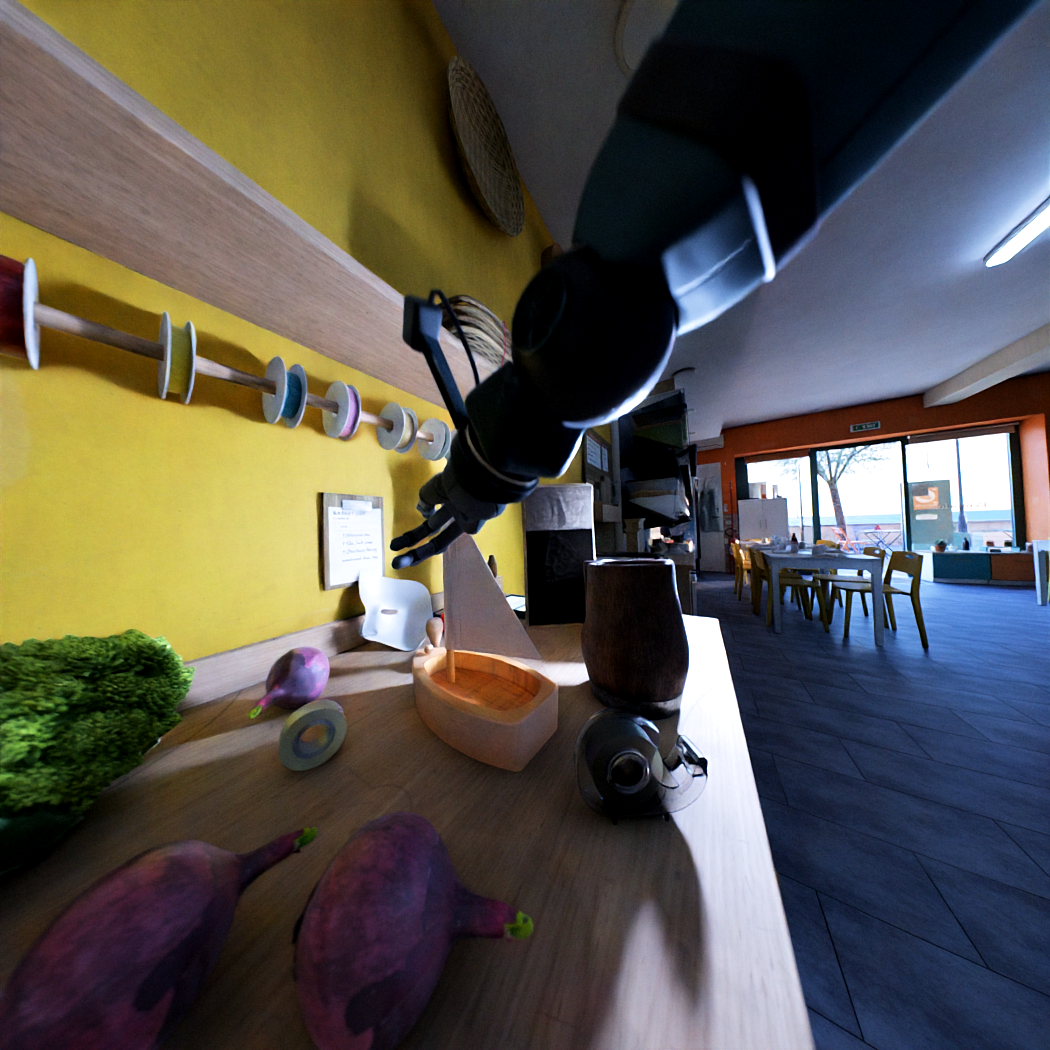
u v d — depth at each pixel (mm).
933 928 734
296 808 228
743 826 204
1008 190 1673
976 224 1871
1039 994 619
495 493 176
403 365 578
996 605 3233
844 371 3758
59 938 108
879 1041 574
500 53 910
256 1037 122
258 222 302
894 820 1006
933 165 1544
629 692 319
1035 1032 572
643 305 106
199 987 123
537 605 627
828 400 4687
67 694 196
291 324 453
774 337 3002
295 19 513
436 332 172
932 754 1277
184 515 381
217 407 412
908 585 4301
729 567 5906
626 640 318
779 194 82
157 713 238
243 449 435
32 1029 95
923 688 1764
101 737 199
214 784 251
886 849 919
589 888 172
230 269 354
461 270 883
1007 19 68
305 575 498
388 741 300
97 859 192
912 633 2582
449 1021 125
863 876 852
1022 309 2685
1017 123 1378
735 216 85
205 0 412
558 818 215
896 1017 602
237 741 304
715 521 2861
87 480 319
